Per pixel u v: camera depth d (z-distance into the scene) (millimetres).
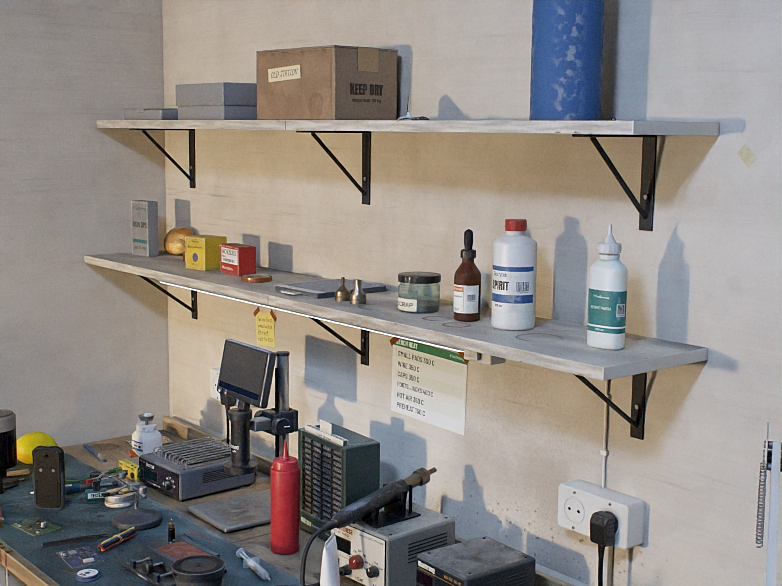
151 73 2775
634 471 1748
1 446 2320
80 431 2769
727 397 1606
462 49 1965
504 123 1637
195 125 2321
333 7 2240
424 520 1930
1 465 2325
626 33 1689
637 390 1725
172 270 2432
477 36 1934
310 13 2301
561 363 1536
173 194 2808
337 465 2060
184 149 2747
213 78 2615
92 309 2751
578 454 1835
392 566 1856
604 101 1733
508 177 1905
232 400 2562
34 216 2631
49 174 2642
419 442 2146
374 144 2176
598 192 1757
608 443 1784
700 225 1617
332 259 2313
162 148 2661
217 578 1829
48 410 2710
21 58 2568
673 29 1624
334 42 2247
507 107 1893
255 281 2252
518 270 1724
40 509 2270
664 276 1673
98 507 2286
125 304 2805
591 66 1613
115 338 2799
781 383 1537
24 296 2639
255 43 2467
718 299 1604
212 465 2366
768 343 1547
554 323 1815
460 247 2012
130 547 2070
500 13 1887
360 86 2016
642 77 1674
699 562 1667
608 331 1591
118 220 2766
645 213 1680
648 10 1655
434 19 2014
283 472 2023
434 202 2056
